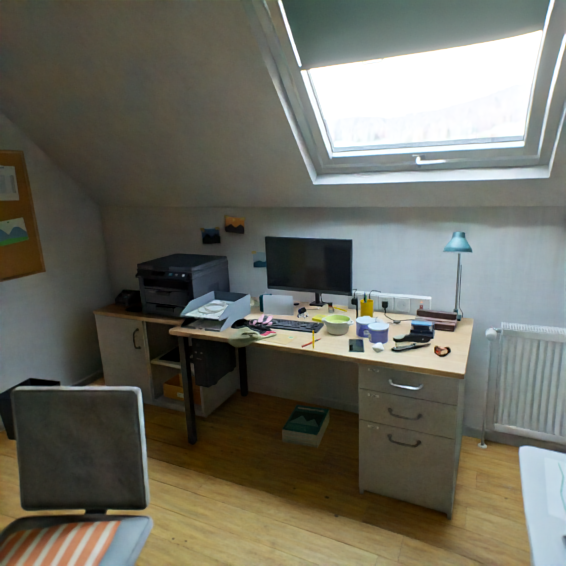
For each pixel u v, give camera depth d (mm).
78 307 3290
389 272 2559
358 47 1791
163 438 2674
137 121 2431
